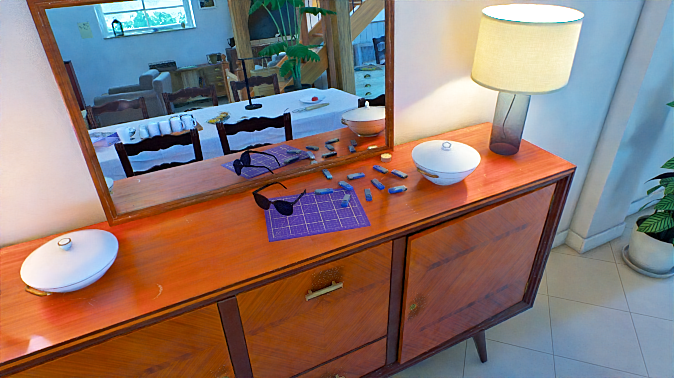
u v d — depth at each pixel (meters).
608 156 2.359
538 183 1.487
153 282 1.099
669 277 2.489
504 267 1.677
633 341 2.131
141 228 1.291
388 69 1.503
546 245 1.725
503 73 1.382
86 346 1.004
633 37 2.087
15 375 0.959
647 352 2.077
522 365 2.034
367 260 1.305
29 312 1.024
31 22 1.037
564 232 2.694
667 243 2.355
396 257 1.357
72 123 1.141
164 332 1.089
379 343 1.552
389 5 1.405
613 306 2.320
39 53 1.074
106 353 1.040
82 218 1.319
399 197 1.399
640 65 2.091
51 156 1.198
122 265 1.155
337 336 1.420
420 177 1.500
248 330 1.220
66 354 0.998
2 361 0.912
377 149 1.626
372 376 1.622
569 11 1.435
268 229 1.269
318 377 1.483
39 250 1.080
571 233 2.695
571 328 2.205
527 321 2.249
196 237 1.249
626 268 2.559
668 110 2.343
